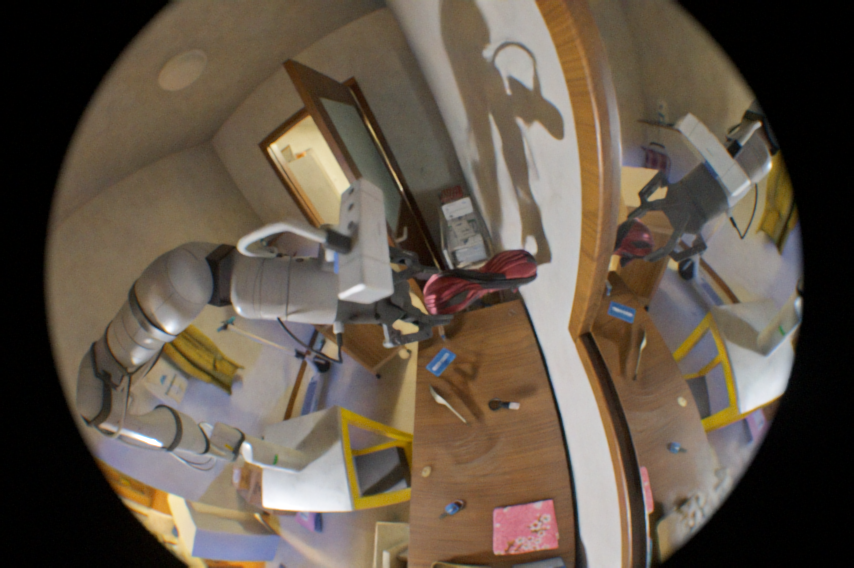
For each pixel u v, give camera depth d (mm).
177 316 107
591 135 88
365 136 1284
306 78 580
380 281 126
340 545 607
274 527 677
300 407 1669
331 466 470
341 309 207
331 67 1067
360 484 787
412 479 372
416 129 1460
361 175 931
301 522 712
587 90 68
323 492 398
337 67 1074
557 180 192
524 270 280
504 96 214
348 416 663
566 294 269
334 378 1827
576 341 216
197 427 226
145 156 563
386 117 1390
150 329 93
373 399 1536
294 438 576
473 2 106
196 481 479
